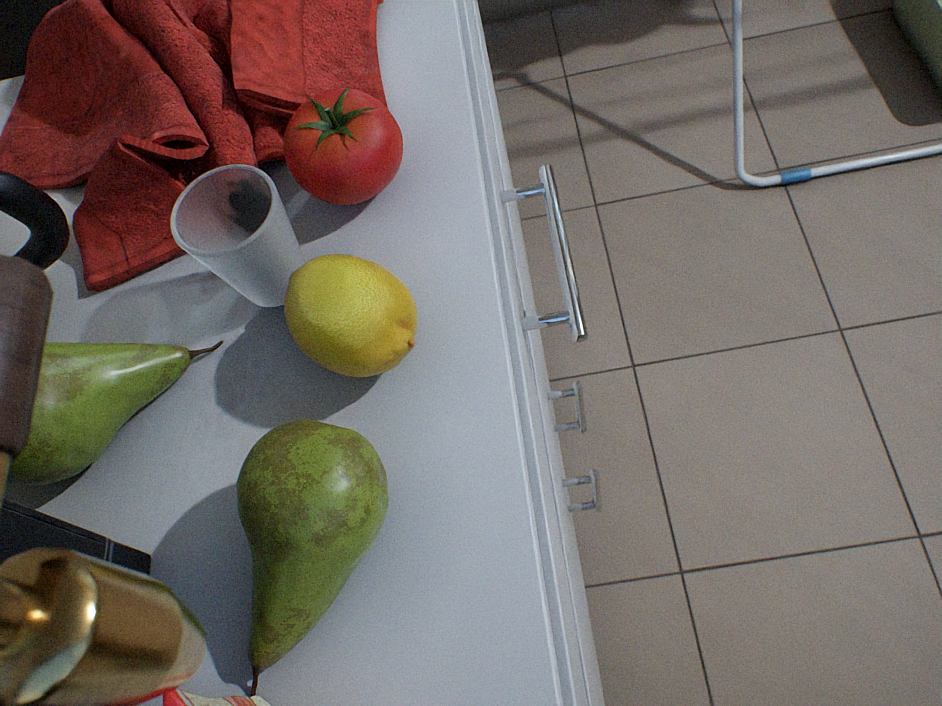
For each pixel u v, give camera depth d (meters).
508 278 0.387
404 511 0.318
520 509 0.311
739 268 1.290
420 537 0.312
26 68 0.490
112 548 0.301
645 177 1.405
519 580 0.299
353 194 0.368
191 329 0.378
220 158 0.389
